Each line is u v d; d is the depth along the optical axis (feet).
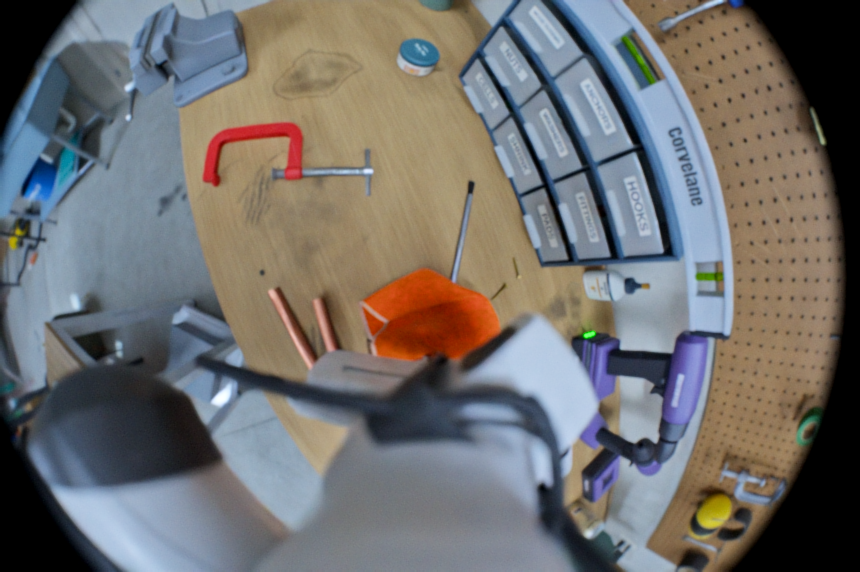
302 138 0.925
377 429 0.242
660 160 0.535
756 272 0.423
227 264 0.886
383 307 0.979
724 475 0.436
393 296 0.986
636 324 1.302
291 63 0.926
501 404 0.258
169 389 0.219
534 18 0.587
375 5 1.026
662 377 0.767
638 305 1.256
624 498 1.528
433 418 0.230
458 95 1.152
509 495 0.181
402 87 1.074
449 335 0.922
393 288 0.993
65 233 2.058
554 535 0.172
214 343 2.696
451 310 1.029
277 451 3.512
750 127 0.251
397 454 0.222
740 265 0.510
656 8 0.317
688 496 0.693
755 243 0.407
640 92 0.479
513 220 1.221
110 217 2.602
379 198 1.050
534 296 1.255
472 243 1.159
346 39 0.993
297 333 0.919
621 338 1.455
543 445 0.241
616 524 1.619
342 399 0.244
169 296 3.075
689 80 0.425
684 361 0.653
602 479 1.323
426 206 1.103
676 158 0.481
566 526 0.174
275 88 0.914
